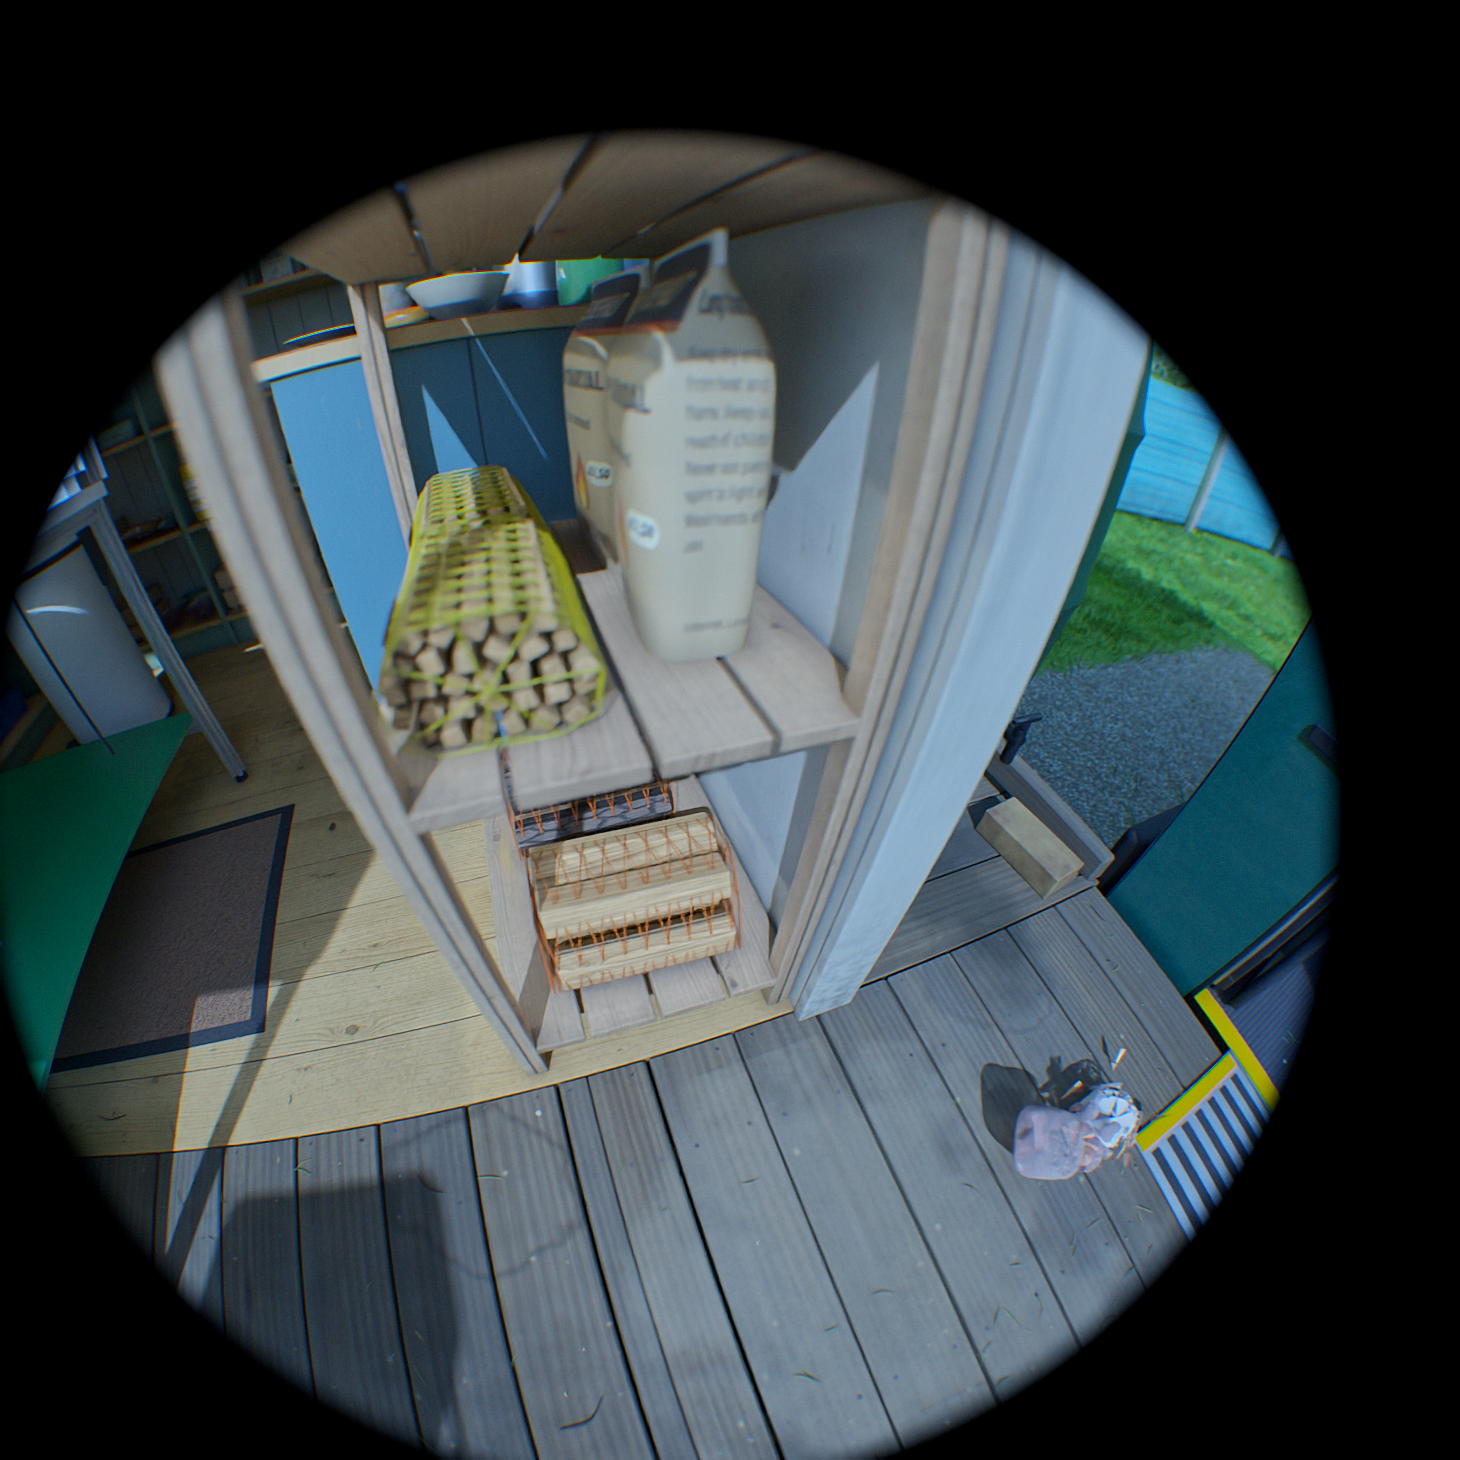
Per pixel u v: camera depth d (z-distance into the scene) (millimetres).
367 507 736
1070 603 653
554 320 625
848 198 253
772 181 235
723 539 424
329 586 1817
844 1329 534
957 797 495
